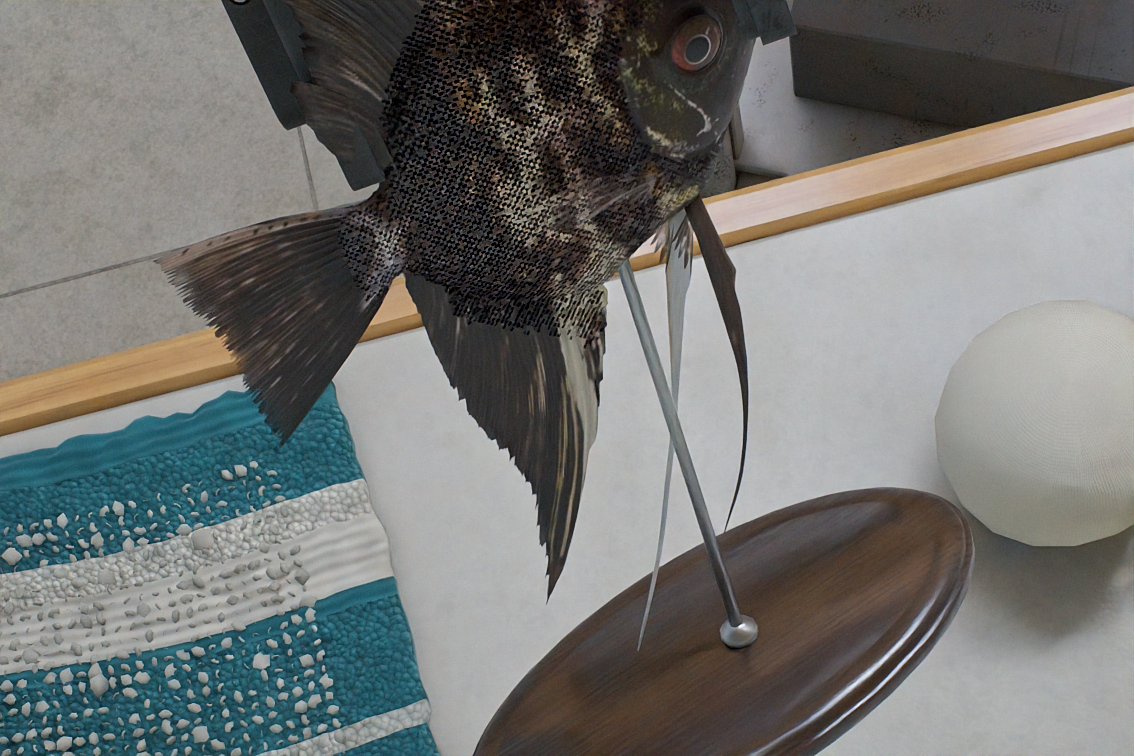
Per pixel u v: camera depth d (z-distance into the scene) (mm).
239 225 1841
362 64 367
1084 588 764
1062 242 800
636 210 399
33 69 1901
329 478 796
